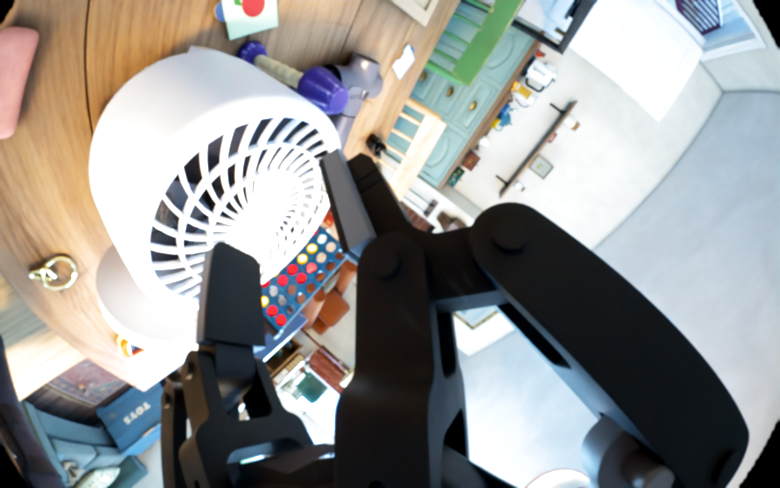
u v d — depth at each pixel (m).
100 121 0.090
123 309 0.158
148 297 0.188
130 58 0.124
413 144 0.806
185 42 0.160
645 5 0.710
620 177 1.467
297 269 0.508
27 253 0.098
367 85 0.382
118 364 0.297
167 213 0.178
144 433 1.012
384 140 0.737
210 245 0.142
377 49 0.405
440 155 1.793
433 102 1.645
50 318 0.141
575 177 1.680
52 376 0.181
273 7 0.201
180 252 0.121
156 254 0.145
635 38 0.896
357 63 0.348
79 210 0.152
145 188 0.081
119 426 0.917
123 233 0.085
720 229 0.594
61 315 0.159
